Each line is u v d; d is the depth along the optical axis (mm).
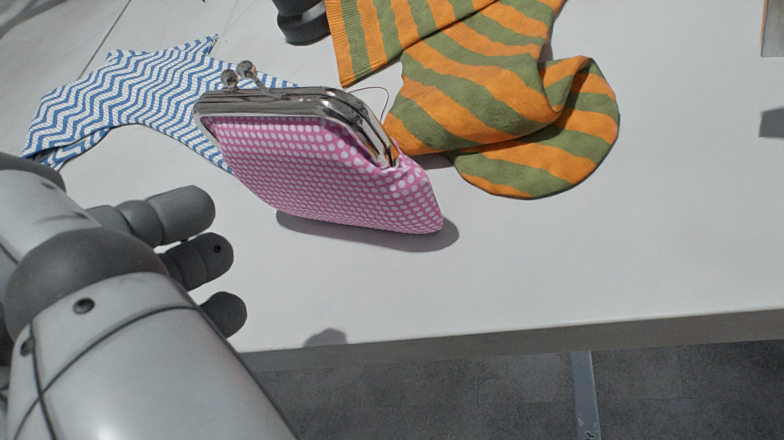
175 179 324
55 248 75
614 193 190
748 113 185
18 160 96
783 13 140
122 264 76
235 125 192
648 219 179
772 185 167
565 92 203
